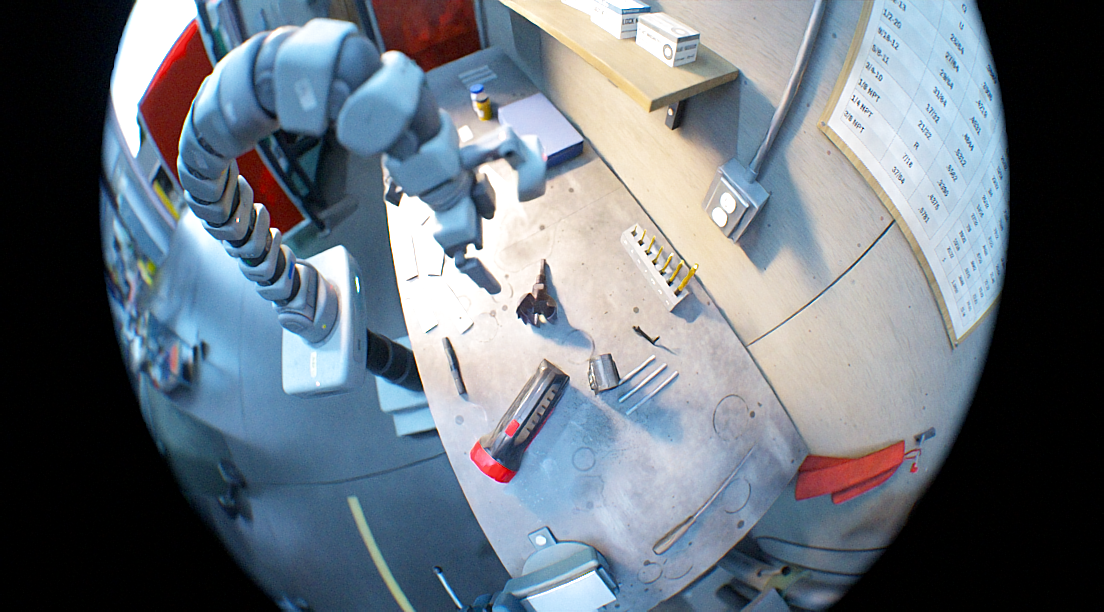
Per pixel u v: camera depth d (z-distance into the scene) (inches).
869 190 9.03
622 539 12.70
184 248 63.65
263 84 5.43
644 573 10.23
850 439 9.35
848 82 8.60
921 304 5.14
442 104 45.09
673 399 19.53
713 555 9.86
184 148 4.07
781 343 18.15
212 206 7.27
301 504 24.30
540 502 15.18
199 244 66.89
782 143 14.53
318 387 17.49
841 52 8.48
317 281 21.09
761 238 18.51
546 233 29.83
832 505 8.47
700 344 22.06
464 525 32.54
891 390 6.39
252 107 5.43
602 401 20.08
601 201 32.01
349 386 19.21
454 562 26.58
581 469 16.80
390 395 40.26
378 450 39.80
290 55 5.44
